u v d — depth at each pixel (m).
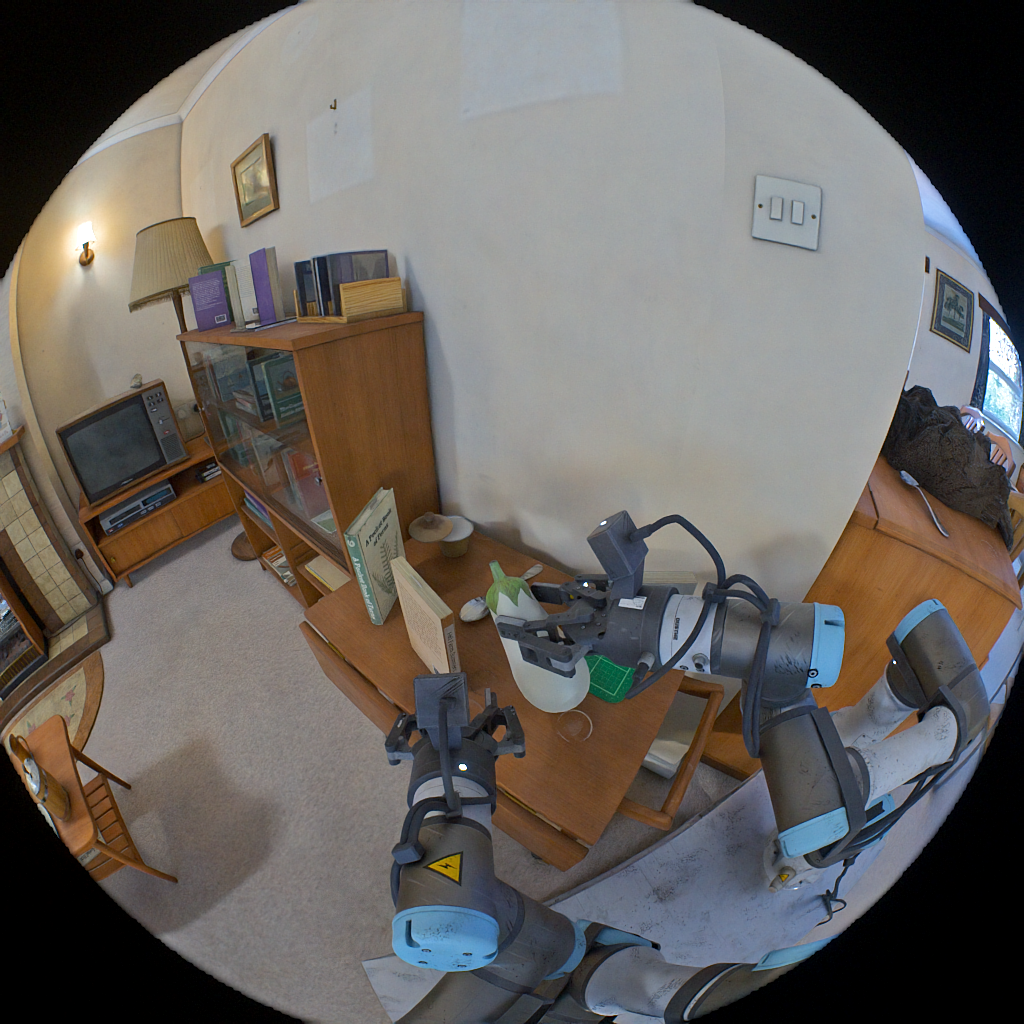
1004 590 0.290
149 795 0.819
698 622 0.260
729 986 0.091
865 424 0.384
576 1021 0.150
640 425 0.607
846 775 0.185
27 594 1.067
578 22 0.291
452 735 0.291
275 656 1.369
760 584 0.586
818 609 0.224
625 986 0.160
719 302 0.443
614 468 0.676
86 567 1.422
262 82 0.663
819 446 0.439
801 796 0.194
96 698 1.052
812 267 0.344
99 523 1.543
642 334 0.534
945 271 1.640
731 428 0.514
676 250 0.442
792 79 0.192
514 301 0.637
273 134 0.762
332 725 1.156
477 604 0.703
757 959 0.230
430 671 0.594
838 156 0.237
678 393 0.543
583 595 0.377
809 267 0.346
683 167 0.373
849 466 0.420
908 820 0.589
